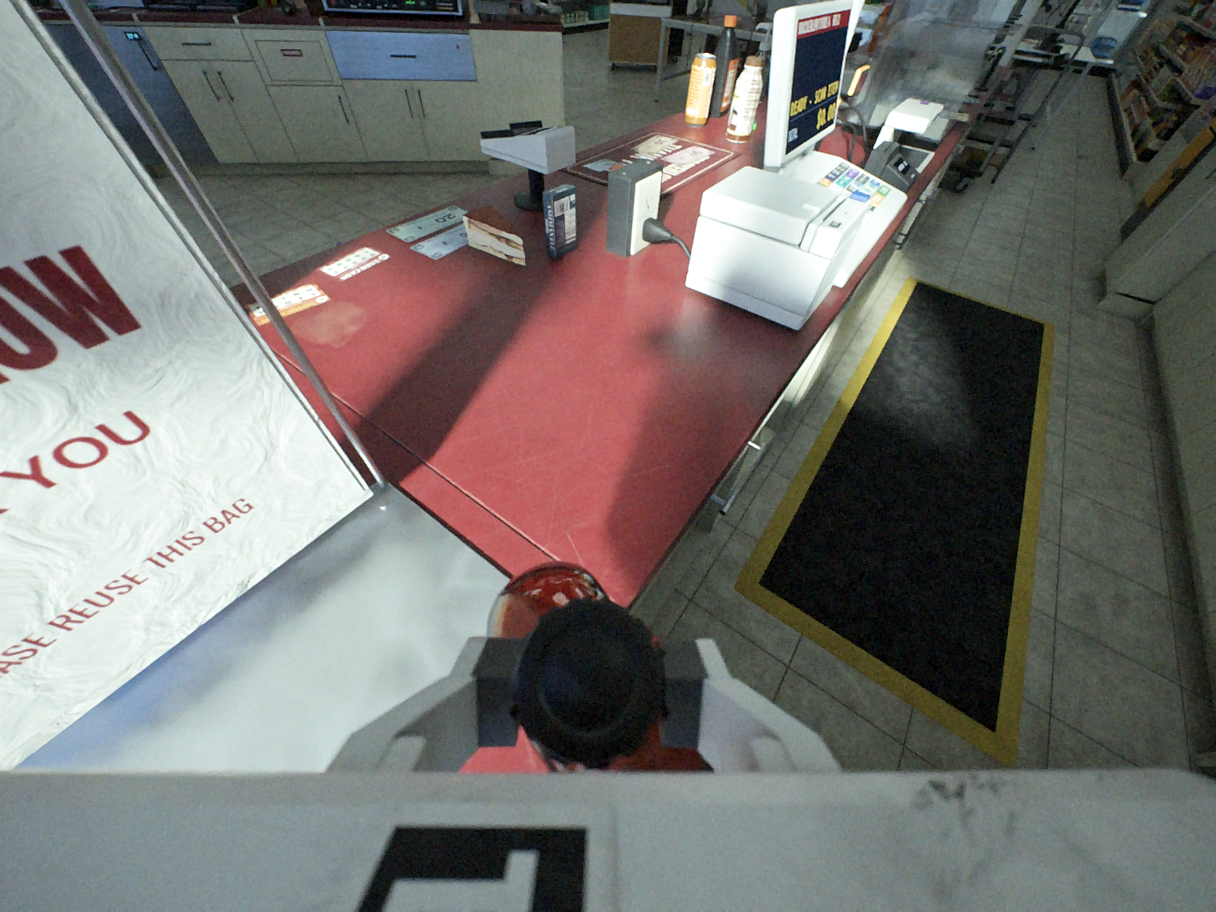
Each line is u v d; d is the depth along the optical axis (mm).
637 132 1226
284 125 2948
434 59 2812
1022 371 2089
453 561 390
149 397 223
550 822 53
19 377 184
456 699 87
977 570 1411
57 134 162
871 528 1494
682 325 642
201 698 314
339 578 375
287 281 670
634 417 519
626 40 5671
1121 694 1200
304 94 2843
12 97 151
